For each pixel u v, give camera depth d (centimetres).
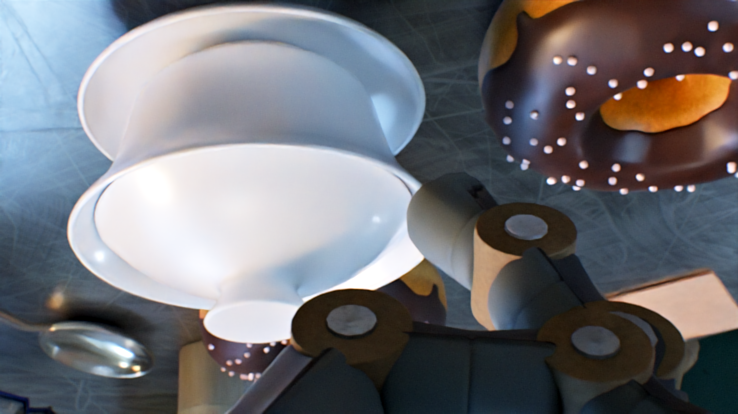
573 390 11.8
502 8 28.5
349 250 27.6
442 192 16.9
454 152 37.7
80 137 35.2
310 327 12.5
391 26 31.0
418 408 12.1
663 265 47.9
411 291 41.4
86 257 28.9
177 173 25.4
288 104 26.1
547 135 29.3
